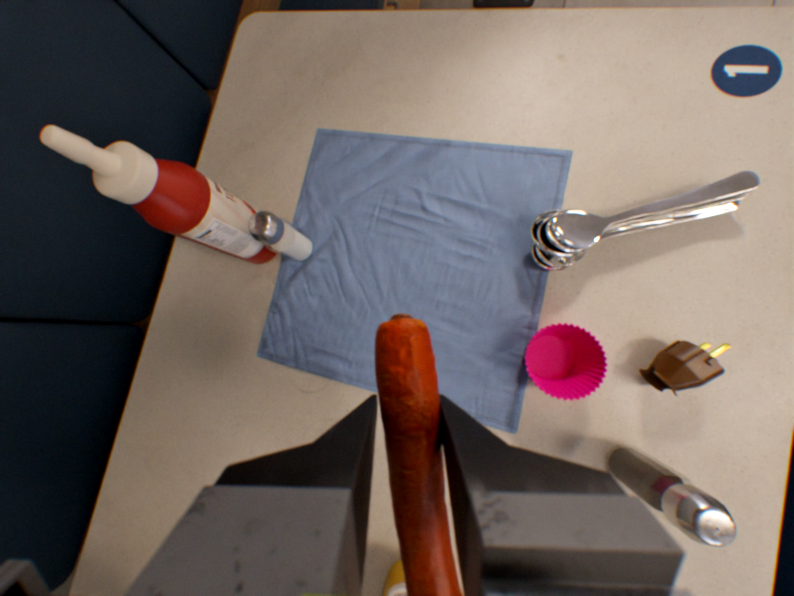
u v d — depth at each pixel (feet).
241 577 0.166
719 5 3.177
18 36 1.426
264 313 1.136
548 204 0.968
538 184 0.983
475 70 1.081
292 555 0.175
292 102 1.230
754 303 0.825
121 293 2.075
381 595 0.929
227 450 1.097
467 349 0.964
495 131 1.038
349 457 0.260
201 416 1.137
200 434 1.128
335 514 0.199
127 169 0.627
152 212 0.711
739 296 0.834
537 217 0.878
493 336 0.953
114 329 2.097
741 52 0.908
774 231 0.836
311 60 1.237
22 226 1.565
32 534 1.880
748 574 0.758
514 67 1.052
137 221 2.080
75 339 1.886
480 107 1.060
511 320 0.948
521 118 1.024
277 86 1.256
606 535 0.178
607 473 0.229
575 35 1.021
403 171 1.087
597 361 0.816
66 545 2.079
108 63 1.759
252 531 0.190
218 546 0.182
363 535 0.266
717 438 0.805
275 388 1.088
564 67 1.016
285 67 1.260
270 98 1.256
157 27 1.960
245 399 1.108
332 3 2.410
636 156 0.934
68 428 1.946
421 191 1.063
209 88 2.405
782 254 0.826
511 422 0.911
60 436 1.914
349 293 1.072
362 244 1.085
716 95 0.909
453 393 0.957
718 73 0.914
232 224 0.878
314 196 1.151
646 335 0.869
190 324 1.199
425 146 1.082
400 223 1.065
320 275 1.104
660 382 0.826
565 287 0.930
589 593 0.176
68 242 1.753
